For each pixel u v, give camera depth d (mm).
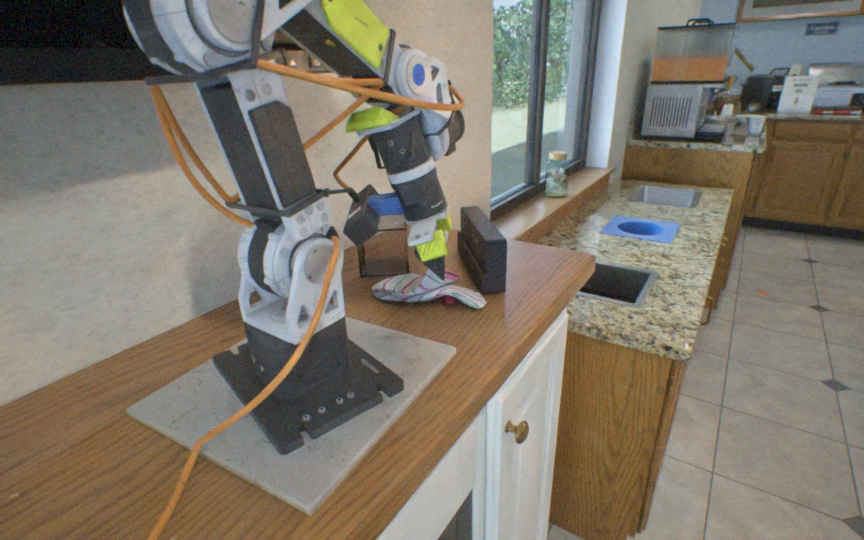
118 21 410
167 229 567
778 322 2486
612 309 1179
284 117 357
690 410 1884
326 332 430
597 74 2215
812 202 3545
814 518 1429
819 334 2367
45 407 455
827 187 3463
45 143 452
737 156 2316
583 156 2344
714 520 1433
